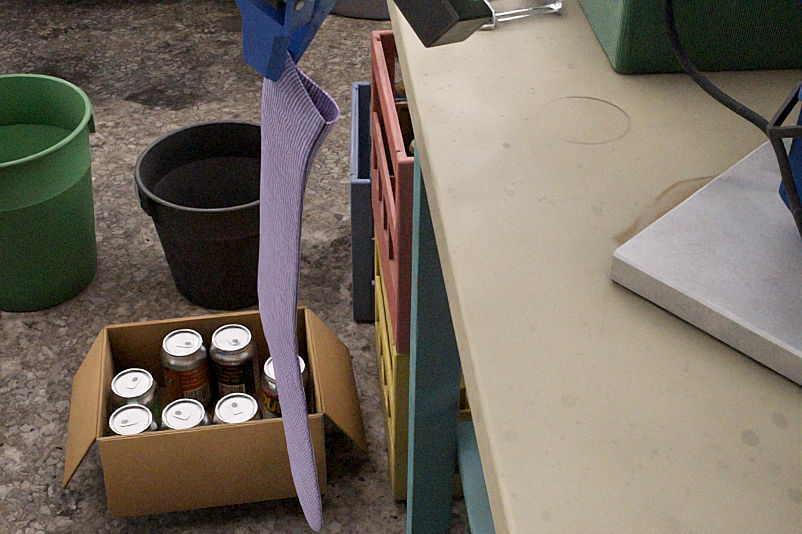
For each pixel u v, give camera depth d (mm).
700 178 581
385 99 1169
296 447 795
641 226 546
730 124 627
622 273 501
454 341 1073
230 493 1353
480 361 466
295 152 614
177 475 1339
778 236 511
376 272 1519
